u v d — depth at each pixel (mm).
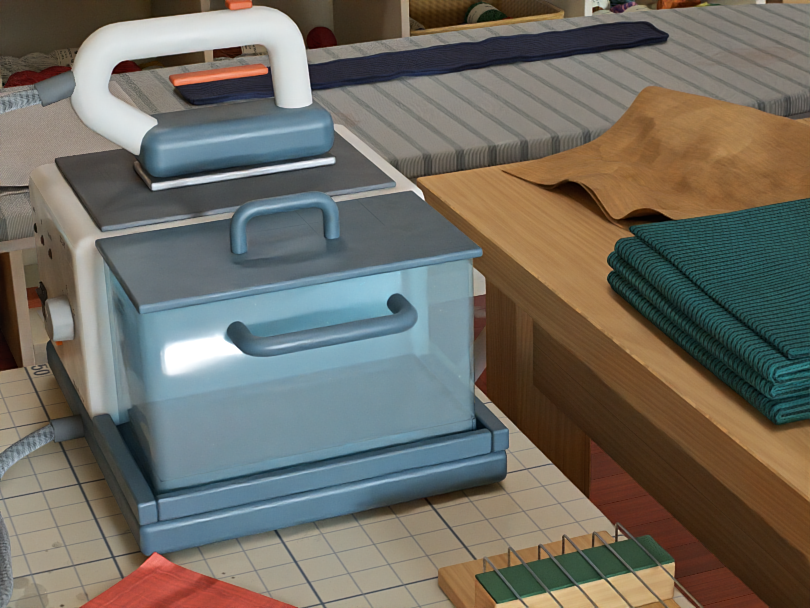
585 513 1140
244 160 1223
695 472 1178
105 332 1167
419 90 1719
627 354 1124
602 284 1221
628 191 1353
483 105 1669
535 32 1901
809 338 1022
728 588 2532
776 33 1872
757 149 1379
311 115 1232
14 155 1554
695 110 1432
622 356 1131
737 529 1138
